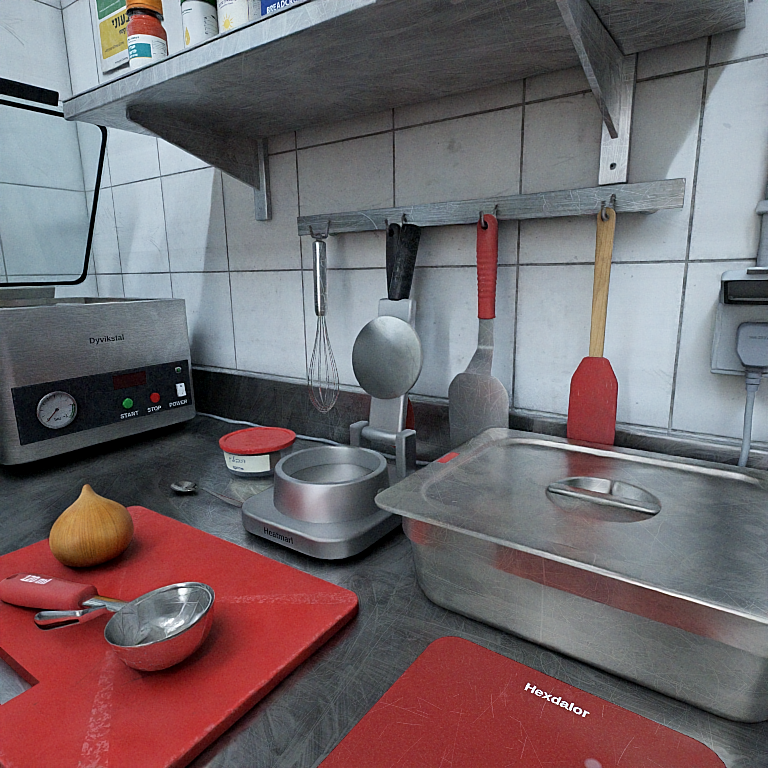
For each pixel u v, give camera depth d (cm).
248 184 91.9
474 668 36.6
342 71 61.7
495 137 69.6
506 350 74.1
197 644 37.5
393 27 50.8
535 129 66.5
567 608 38.2
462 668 36.6
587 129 63.1
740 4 47.4
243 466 77.0
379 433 70.1
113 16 109.9
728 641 31.9
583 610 37.5
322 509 56.4
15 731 33.3
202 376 111.5
